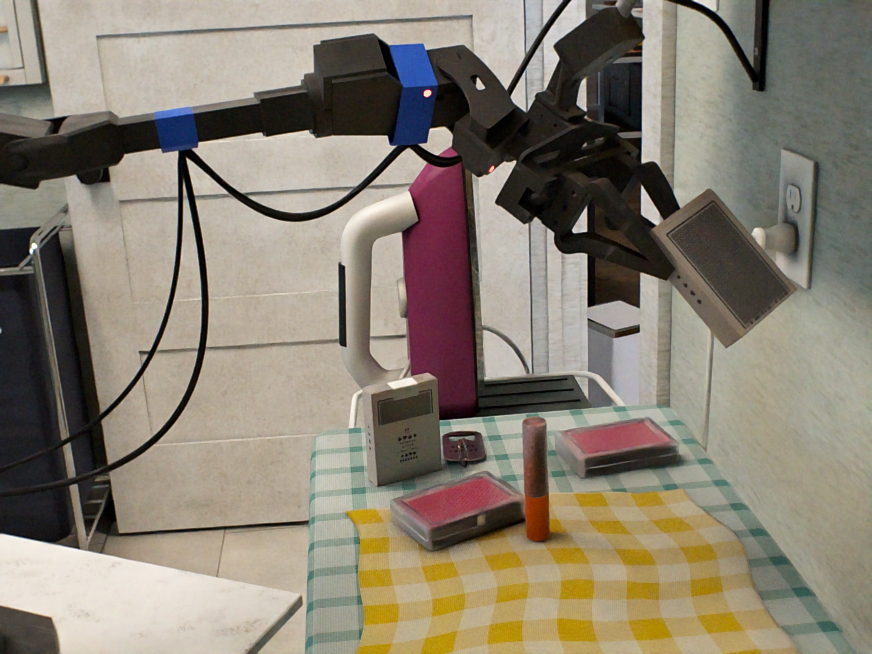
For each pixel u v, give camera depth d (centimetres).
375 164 257.9
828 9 99.1
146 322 266.4
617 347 308.2
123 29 245.2
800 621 79.5
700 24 134.0
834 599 107.3
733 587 83.5
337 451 110.8
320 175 257.9
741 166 123.9
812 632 78.1
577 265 273.7
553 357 279.3
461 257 116.3
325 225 262.6
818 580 110.9
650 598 82.9
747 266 75.4
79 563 102.6
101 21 244.3
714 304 73.0
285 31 248.3
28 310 237.6
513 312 271.2
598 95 852.7
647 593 83.6
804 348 110.3
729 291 73.9
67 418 259.4
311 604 85.0
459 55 79.8
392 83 77.1
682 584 84.7
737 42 114.1
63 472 252.1
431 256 116.6
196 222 81.9
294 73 251.2
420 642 79.2
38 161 71.6
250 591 96.7
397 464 103.2
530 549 90.8
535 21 254.5
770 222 116.7
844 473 103.1
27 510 250.7
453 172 116.0
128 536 284.5
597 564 88.1
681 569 86.8
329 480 104.7
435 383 102.8
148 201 258.3
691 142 141.0
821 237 104.3
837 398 103.5
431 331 117.9
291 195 259.9
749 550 89.1
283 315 267.9
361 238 116.9
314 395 275.8
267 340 269.7
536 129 77.5
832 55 99.0
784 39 109.3
